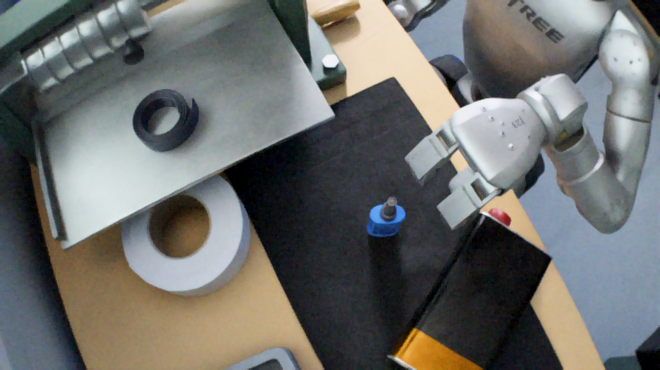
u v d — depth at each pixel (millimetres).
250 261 579
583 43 475
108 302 559
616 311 1394
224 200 549
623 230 1492
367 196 602
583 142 464
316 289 564
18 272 507
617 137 473
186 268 522
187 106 462
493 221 521
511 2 519
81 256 580
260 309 559
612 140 481
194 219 597
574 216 1515
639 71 428
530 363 526
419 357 473
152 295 564
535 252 508
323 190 606
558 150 499
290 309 559
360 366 532
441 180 608
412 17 797
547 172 1571
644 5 1579
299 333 549
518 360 528
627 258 1457
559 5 468
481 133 413
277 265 574
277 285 569
